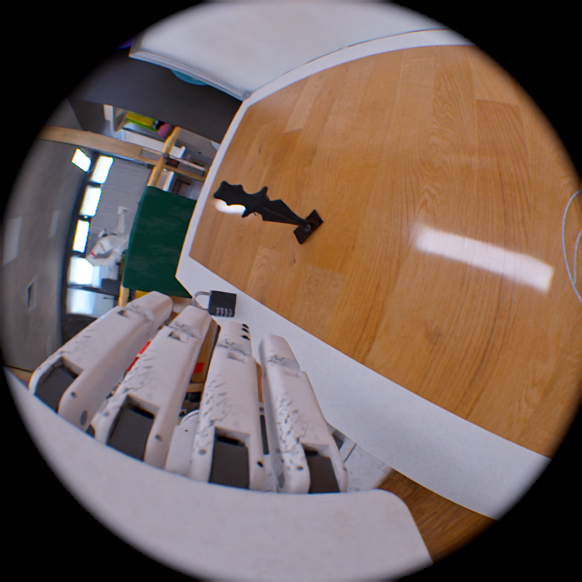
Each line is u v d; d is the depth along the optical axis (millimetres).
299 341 382
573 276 114
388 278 289
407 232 276
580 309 104
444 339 227
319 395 338
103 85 612
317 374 347
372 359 288
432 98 243
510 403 153
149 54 412
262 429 484
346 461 669
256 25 347
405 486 783
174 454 298
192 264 779
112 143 871
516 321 168
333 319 340
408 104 276
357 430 283
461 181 224
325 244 370
